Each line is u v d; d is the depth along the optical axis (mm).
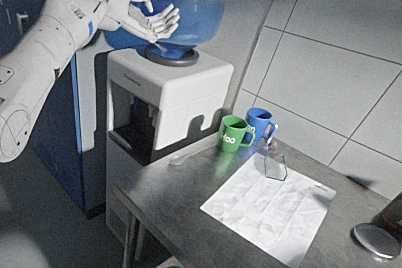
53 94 1199
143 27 627
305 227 638
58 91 1141
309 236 619
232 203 680
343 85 716
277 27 786
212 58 925
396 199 638
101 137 1264
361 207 700
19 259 1404
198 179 739
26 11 1085
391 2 594
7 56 396
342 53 692
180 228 615
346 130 749
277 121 894
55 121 1312
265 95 892
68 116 1159
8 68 380
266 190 723
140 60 866
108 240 1522
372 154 724
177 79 779
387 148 695
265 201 692
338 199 716
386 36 620
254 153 843
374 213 687
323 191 734
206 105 931
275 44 808
